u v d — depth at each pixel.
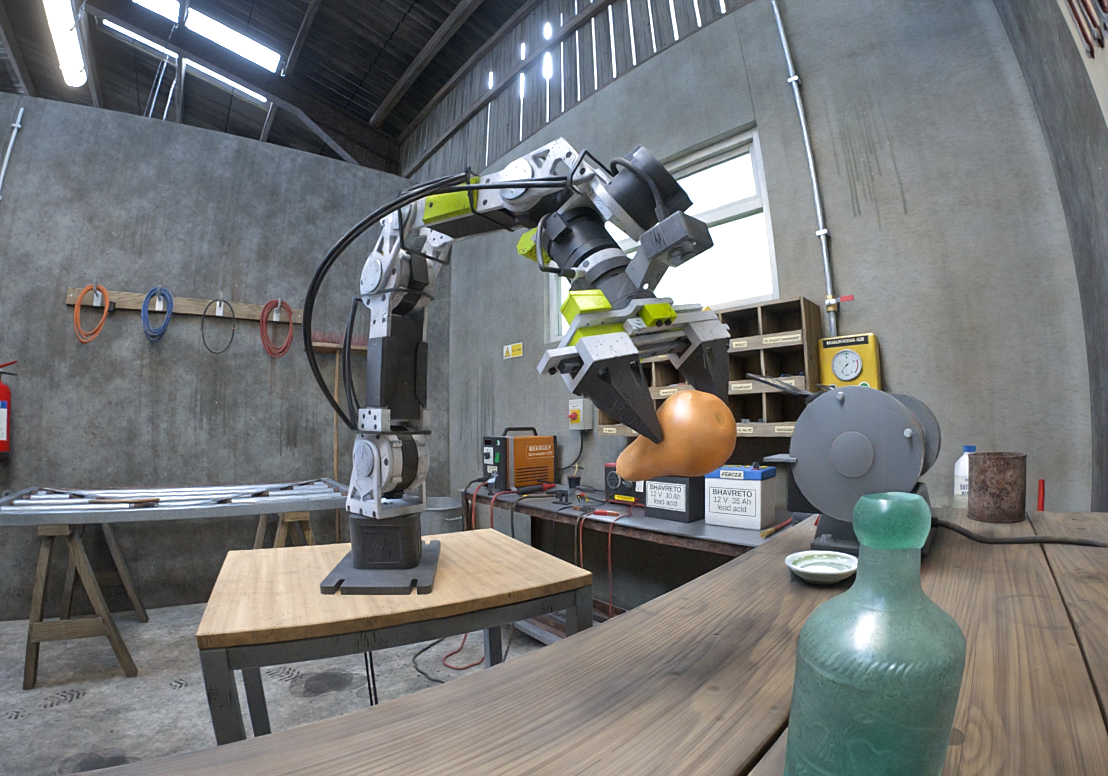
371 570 0.521
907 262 1.308
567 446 2.517
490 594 0.486
